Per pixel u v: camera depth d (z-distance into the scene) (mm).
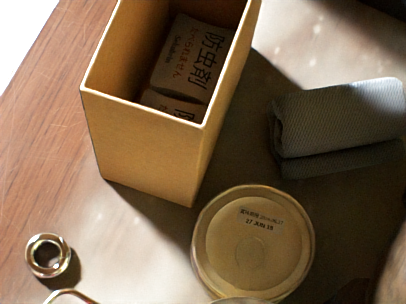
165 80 521
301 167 505
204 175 529
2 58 1831
